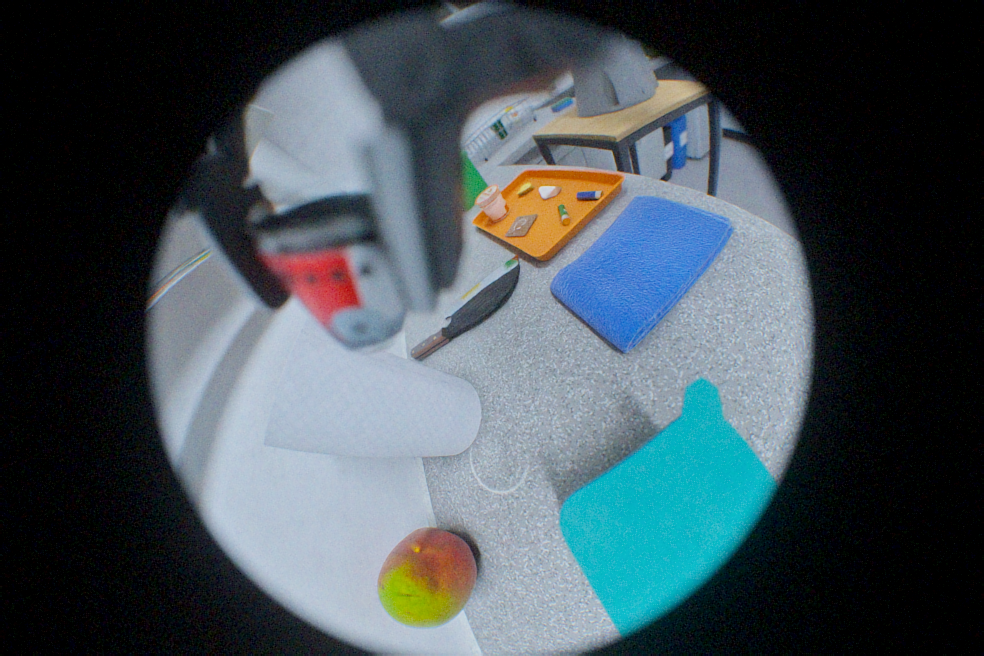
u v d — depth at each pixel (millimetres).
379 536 170
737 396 95
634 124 232
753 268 103
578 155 726
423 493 257
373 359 170
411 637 83
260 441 142
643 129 238
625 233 202
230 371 150
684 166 907
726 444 53
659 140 703
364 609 89
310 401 113
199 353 121
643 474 75
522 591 124
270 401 179
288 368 105
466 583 119
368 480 216
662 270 159
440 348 383
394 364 190
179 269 87
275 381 198
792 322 66
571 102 540
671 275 151
